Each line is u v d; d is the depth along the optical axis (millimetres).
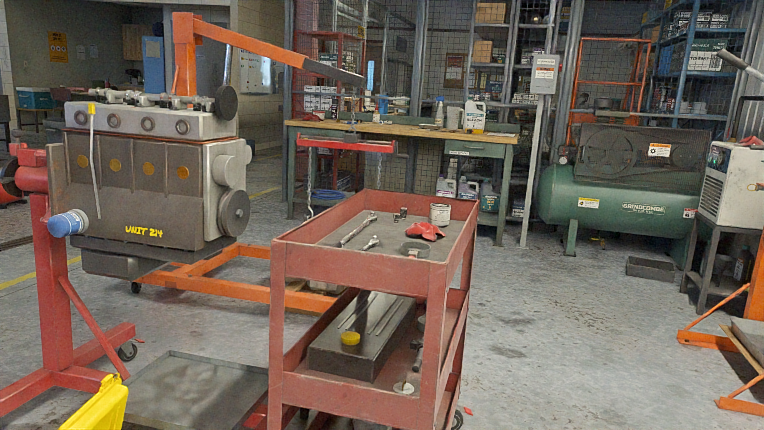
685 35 4831
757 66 4315
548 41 4171
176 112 1599
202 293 3219
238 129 9014
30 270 3426
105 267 1755
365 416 1314
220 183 1631
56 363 1998
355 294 2029
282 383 1356
